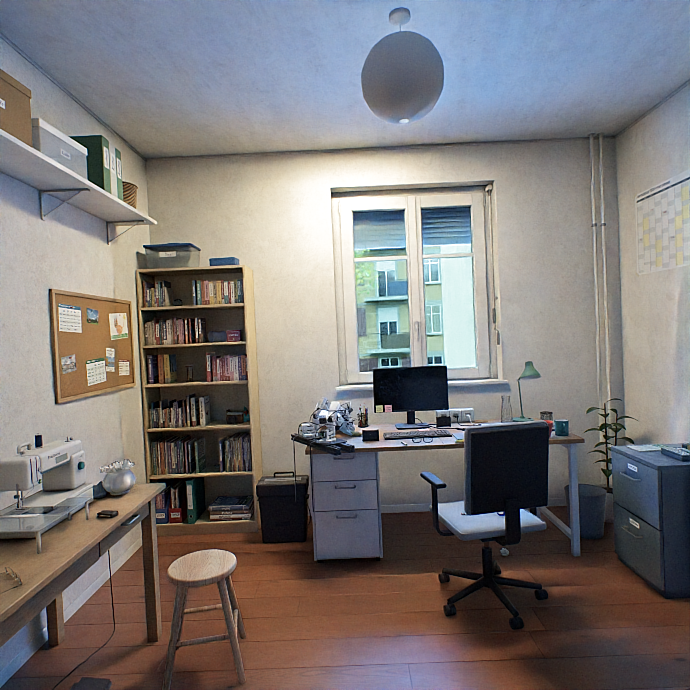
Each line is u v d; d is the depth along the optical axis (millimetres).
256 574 2907
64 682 2041
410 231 3858
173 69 2571
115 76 2613
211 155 3764
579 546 2951
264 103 2985
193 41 2340
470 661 2059
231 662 2121
